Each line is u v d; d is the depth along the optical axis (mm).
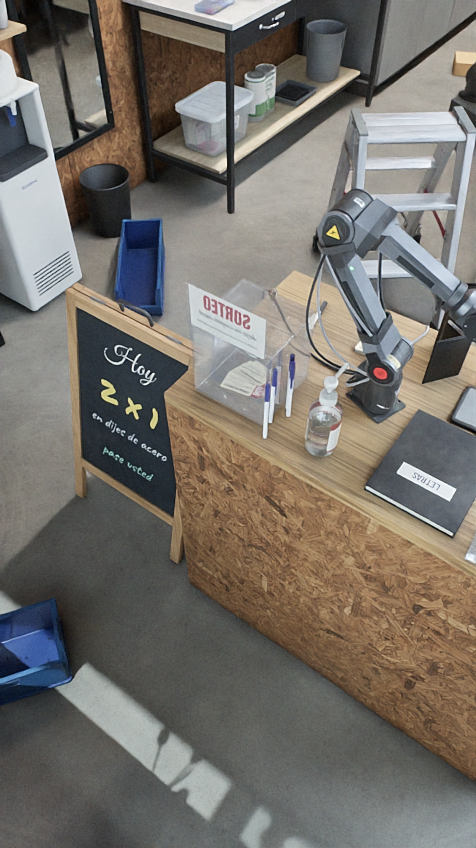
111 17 2811
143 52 3059
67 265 2802
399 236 974
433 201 2390
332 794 1607
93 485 2212
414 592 1192
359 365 1213
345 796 1604
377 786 1618
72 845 1541
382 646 1429
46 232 2612
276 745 1680
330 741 1685
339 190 2662
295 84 3788
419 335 1381
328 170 3561
